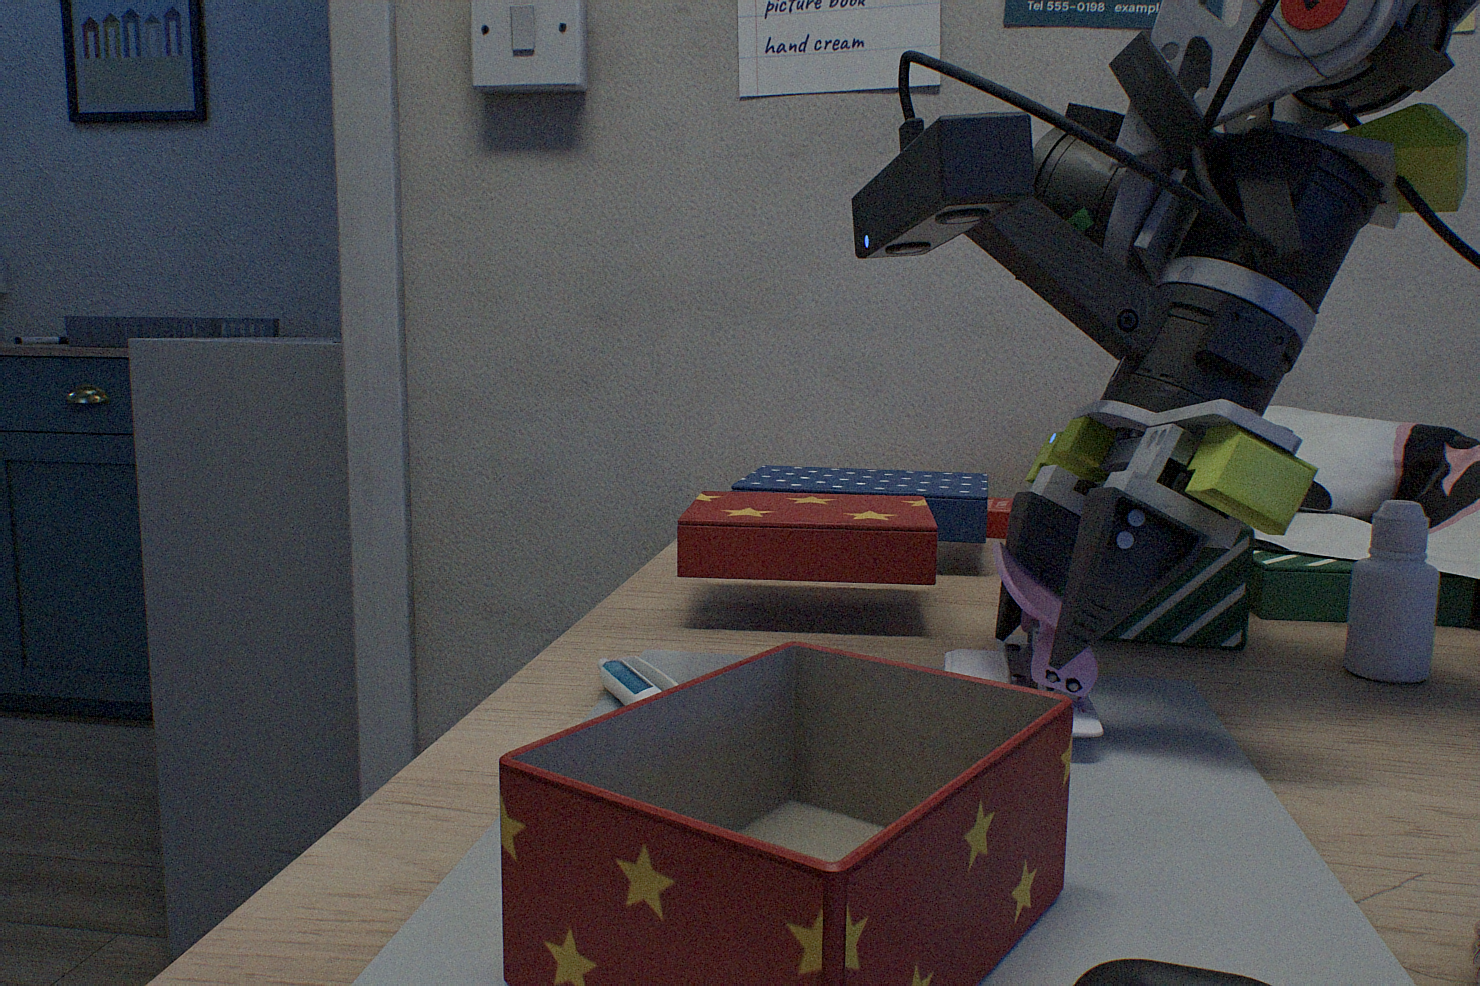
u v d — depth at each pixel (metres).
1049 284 0.414
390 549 0.943
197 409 1.404
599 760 0.260
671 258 0.885
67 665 2.489
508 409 0.924
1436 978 0.257
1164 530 0.369
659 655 0.489
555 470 0.925
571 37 0.848
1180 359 0.404
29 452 2.420
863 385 0.875
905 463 0.879
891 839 0.204
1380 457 0.668
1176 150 0.401
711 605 0.590
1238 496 0.344
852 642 0.525
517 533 0.938
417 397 0.935
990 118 0.349
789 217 0.866
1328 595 0.569
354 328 0.922
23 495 2.446
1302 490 0.344
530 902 0.234
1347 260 0.808
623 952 0.220
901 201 0.395
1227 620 0.517
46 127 2.683
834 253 0.864
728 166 0.868
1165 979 0.226
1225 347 0.390
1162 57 0.404
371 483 0.938
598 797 0.220
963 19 0.826
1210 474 0.346
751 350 0.885
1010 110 0.830
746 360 0.887
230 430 1.383
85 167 2.682
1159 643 0.526
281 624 1.386
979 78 0.379
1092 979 0.224
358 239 0.910
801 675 0.324
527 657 0.953
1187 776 0.363
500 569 0.945
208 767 1.481
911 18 0.829
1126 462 0.407
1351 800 0.354
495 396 0.924
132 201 2.675
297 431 1.333
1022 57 0.823
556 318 0.907
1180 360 0.404
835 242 0.863
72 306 2.739
